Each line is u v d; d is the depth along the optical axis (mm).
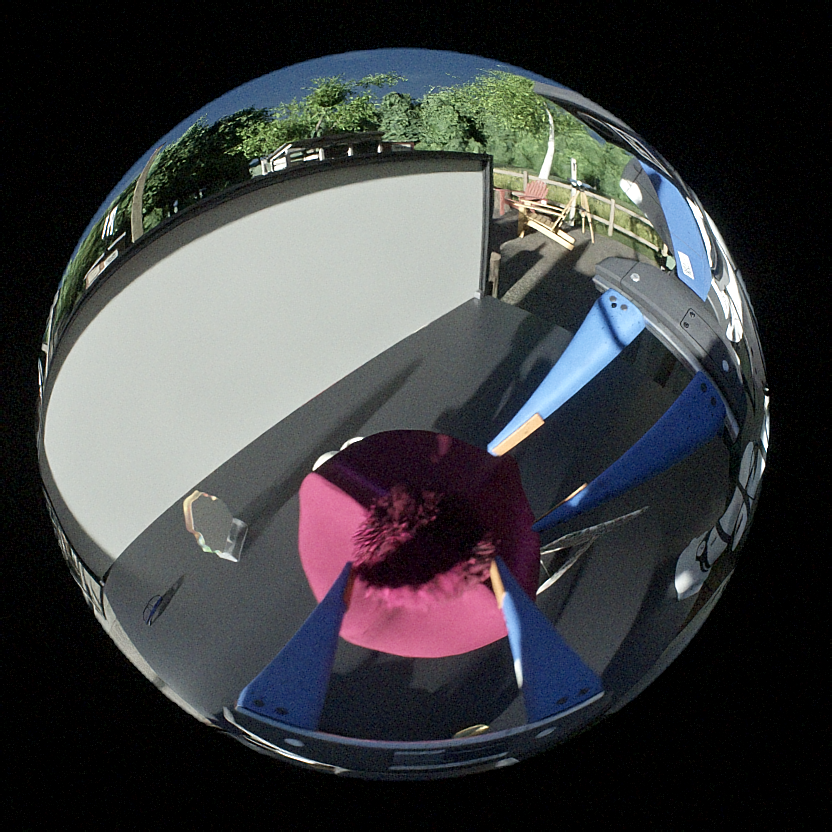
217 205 394
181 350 524
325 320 775
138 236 1045
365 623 157
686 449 90
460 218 915
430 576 135
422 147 36450
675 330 106
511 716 311
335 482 200
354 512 190
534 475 676
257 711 53
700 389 88
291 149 4021
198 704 205
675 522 523
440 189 783
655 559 479
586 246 4137
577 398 824
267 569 559
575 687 58
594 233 4971
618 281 135
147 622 383
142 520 581
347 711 352
